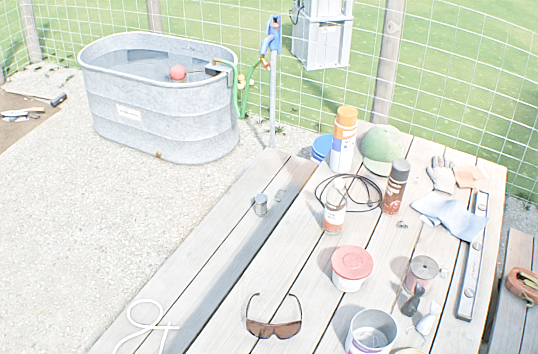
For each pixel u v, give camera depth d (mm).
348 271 1189
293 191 2037
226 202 1986
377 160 1663
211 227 1870
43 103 3606
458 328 1118
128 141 3031
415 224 1437
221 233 1843
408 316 1153
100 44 3142
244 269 1708
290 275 1293
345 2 3630
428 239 1384
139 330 1484
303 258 1341
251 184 2077
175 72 2791
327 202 1336
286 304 1214
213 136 2800
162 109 2666
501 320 1449
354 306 1201
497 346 1364
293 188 2052
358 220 1459
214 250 1773
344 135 1537
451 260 1311
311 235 1413
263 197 1873
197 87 2546
